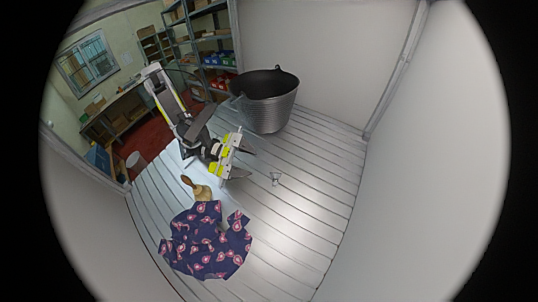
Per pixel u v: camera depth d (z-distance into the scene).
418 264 0.078
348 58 0.482
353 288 0.155
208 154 0.365
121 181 1.096
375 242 0.197
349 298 0.141
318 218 0.414
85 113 1.072
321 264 0.313
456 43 0.085
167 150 0.613
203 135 0.317
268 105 0.500
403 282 0.080
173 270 0.277
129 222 0.328
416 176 0.174
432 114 0.168
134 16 1.187
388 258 0.136
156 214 0.396
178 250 0.303
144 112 1.996
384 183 0.292
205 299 0.230
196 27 1.619
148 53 1.870
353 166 0.540
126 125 1.743
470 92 0.072
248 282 0.283
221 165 0.368
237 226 0.386
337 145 0.618
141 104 2.258
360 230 0.286
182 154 0.567
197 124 0.270
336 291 0.189
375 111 0.534
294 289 0.267
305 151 0.600
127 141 1.825
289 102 0.547
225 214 0.426
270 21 0.534
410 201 0.163
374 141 0.520
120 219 0.289
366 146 0.609
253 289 0.275
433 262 0.061
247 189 0.490
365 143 0.622
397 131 0.323
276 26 0.541
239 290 0.264
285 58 0.655
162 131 1.948
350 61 0.486
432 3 0.125
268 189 0.490
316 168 0.543
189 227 0.345
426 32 0.187
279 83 0.716
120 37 1.196
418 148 0.196
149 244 0.314
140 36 1.413
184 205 0.436
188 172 0.532
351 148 0.604
